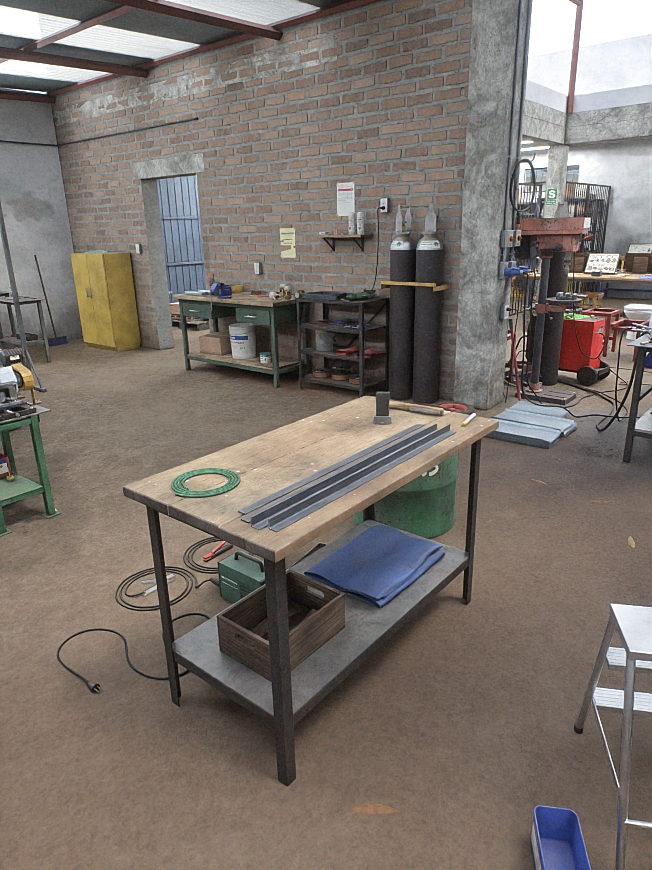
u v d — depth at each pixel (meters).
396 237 5.598
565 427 4.764
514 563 2.978
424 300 5.311
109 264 8.027
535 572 2.897
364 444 2.191
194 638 2.117
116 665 2.349
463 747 1.944
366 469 1.903
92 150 8.183
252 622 2.139
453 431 2.295
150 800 1.790
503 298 5.205
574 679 2.219
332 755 1.927
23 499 3.829
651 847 1.621
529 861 1.593
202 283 11.296
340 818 1.722
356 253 5.929
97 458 4.487
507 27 4.442
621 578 2.832
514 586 2.791
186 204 10.698
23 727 2.066
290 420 5.250
